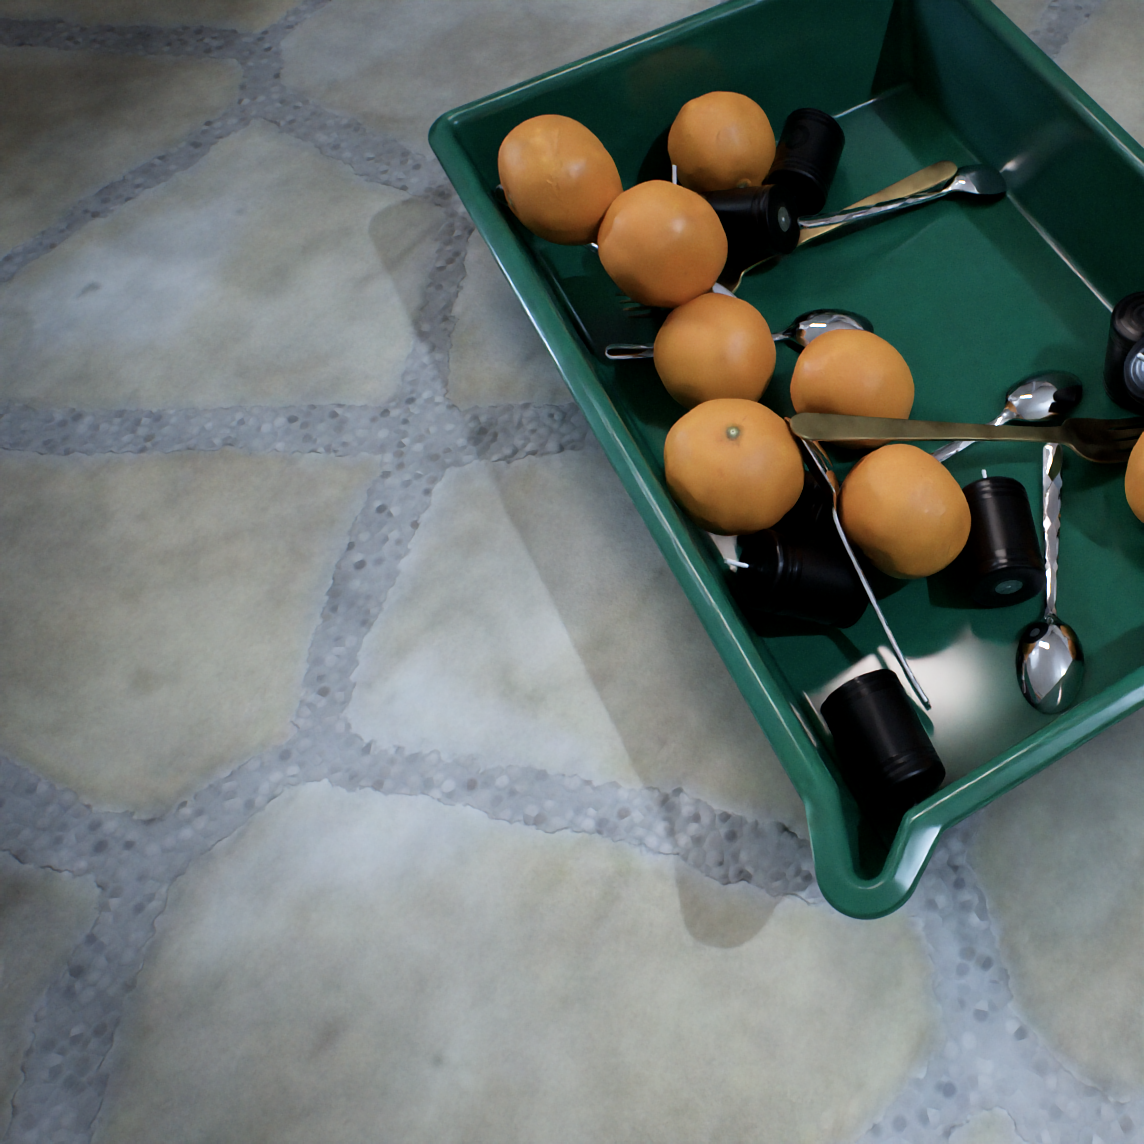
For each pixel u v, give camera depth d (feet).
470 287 2.048
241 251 2.098
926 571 1.591
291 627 1.708
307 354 1.973
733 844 1.534
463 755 1.602
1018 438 1.717
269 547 1.778
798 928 1.477
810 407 1.723
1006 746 1.585
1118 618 1.680
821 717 1.613
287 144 2.244
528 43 2.390
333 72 2.353
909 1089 1.380
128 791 1.583
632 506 1.805
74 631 1.708
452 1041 1.413
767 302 2.002
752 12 1.999
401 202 2.159
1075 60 2.340
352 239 2.110
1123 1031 1.410
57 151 2.241
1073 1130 1.356
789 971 1.450
